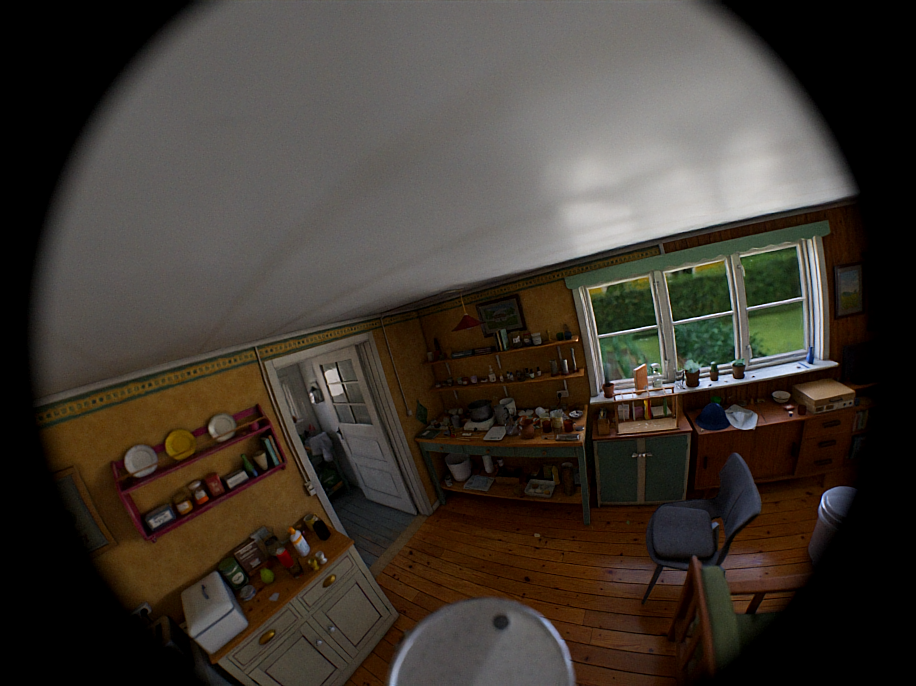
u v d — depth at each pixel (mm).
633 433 1658
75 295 167
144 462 765
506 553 1757
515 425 2186
